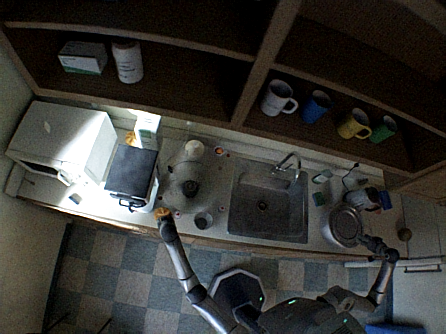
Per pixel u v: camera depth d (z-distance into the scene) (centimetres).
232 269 190.6
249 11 54.5
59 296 162.2
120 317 168.1
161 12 47.4
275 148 139.0
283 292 204.0
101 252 185.2
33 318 130.1
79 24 41.4
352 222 132.0
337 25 60.1
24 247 121.1
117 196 90.3
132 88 65.9
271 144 135.3
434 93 64.0
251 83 51.5
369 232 144.7
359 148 76.1
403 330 163.5
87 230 189.4
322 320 73.0
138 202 98.0
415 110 55.2
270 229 149.1
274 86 68.9
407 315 185.7
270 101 66.3
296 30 55.4
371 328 194.0
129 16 44.9
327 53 54.2
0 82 82.0
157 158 102.7
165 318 175.8
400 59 64.7
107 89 64.0
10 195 104.5
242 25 50.9
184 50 76.5
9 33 41.0
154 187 122.7
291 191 158.4
